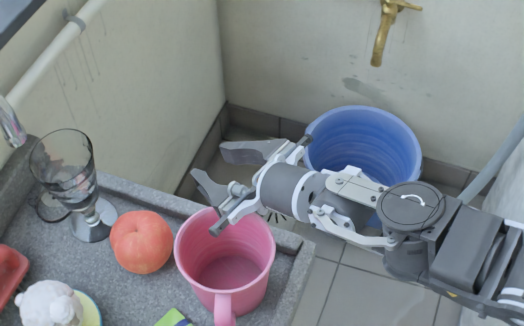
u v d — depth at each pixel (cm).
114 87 102.0
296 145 65.6
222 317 57.1
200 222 64.8
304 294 142.8
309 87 152.8
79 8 82.6
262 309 68.3
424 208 47.5
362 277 145.5
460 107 137.7
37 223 75.8
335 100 153.2
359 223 53.0
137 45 105.8
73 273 71.0
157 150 130.7
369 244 47.7
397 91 141.9
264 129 173.4
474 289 47.8
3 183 72.9
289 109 163.2
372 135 149.9
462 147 149.0
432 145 153.1
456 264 43.9
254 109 169.0
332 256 149.6
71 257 72.5
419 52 128.9
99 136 101.8
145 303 68.7
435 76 132.9
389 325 136.7
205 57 143.2
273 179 58.2
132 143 116.6
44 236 74.5
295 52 144.1
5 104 47.1
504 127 136.9
